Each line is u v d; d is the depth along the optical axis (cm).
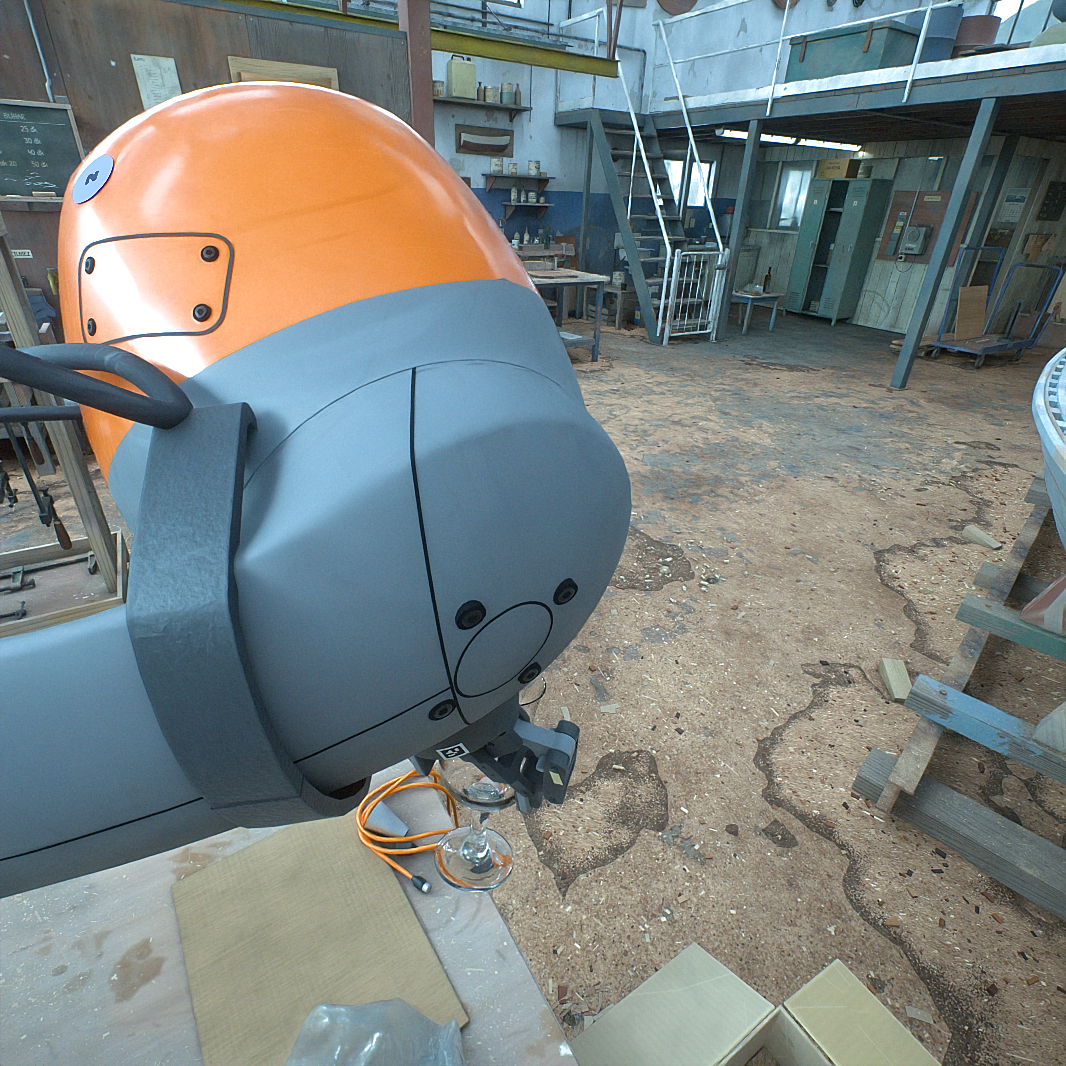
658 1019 67.9
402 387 11.5
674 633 231.3
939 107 512.0
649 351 661.0
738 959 132.3
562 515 12.6
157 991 58.5
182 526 9.9
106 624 9.5
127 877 68.0
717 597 253.4
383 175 13.5
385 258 12.7
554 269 587.6
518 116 736.0
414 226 13.3
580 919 138.5
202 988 58.5
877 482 365.6
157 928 63.5
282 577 10.0
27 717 9.5
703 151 890.5
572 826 157.8
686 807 165.0
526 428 11.6
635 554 281.8
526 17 693.6
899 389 552.8
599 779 172.0
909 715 195.9
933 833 157.1
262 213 12.4
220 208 12.3
